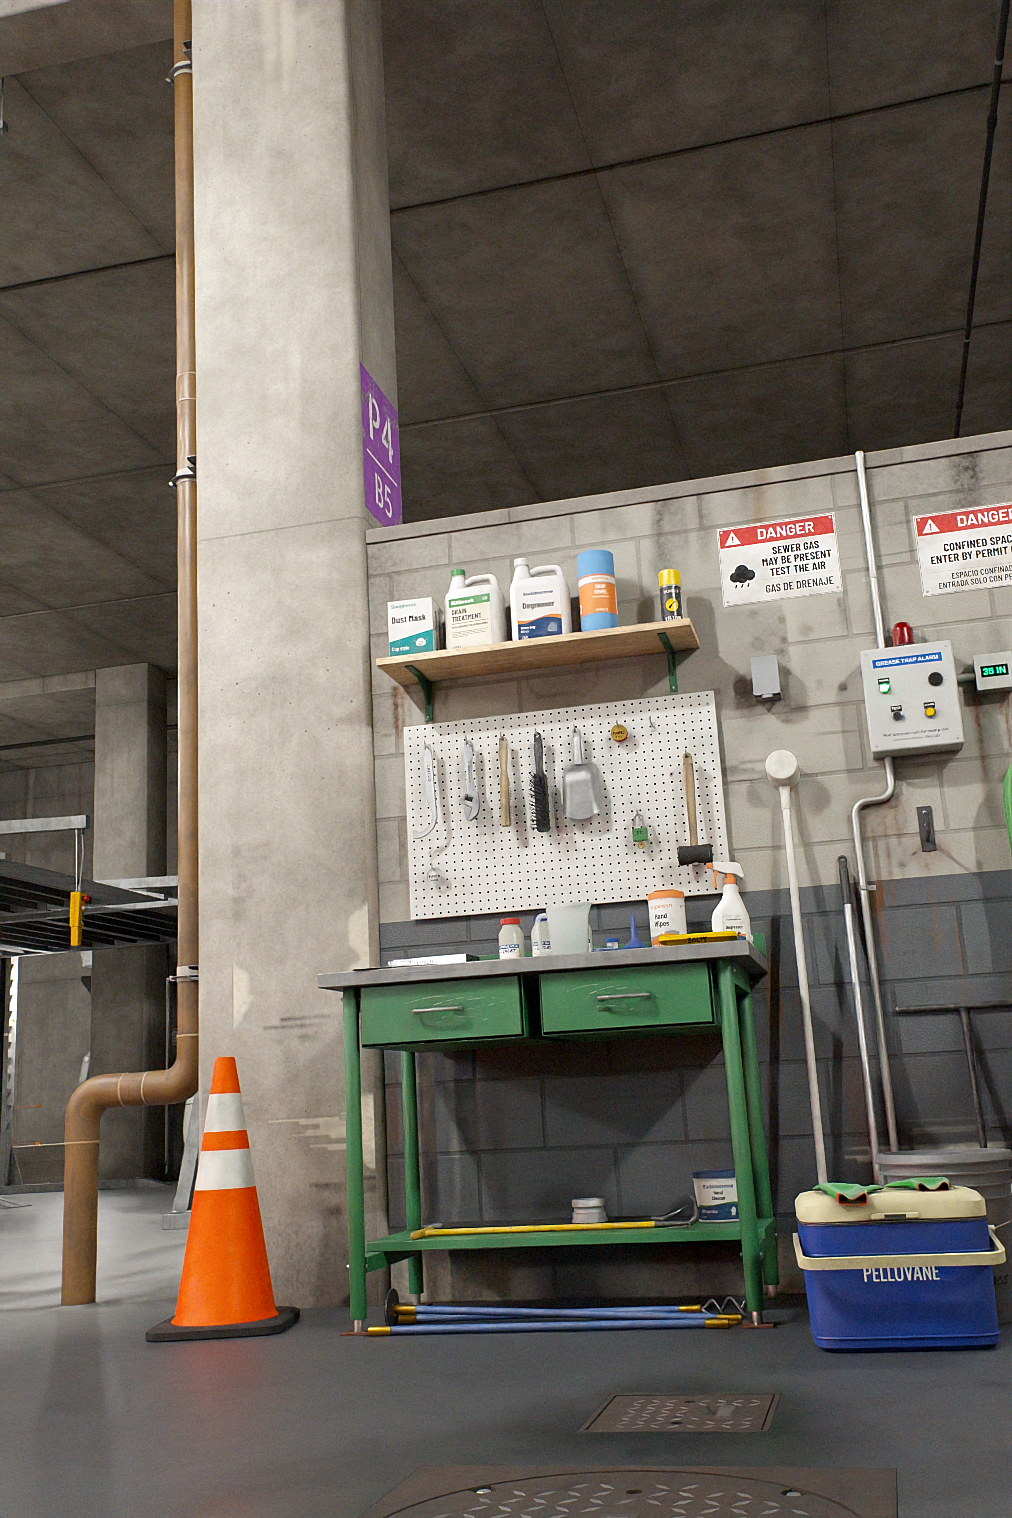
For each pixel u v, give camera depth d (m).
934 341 9.681
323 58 5.228
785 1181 4.043
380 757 4.619
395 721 4.633
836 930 4.155
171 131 7.249
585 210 8.057
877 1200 3.107
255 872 4.606
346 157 5.122
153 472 10.954
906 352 9.802
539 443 10.819
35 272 8.363
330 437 4.885
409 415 10.288
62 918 12.575
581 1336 3.457
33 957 19.004
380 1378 3.061
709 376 9.978
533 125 7.343
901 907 4.125
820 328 9.439
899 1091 4.021
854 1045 4.076
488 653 4.374
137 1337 3.884
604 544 4.590
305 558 4.809
